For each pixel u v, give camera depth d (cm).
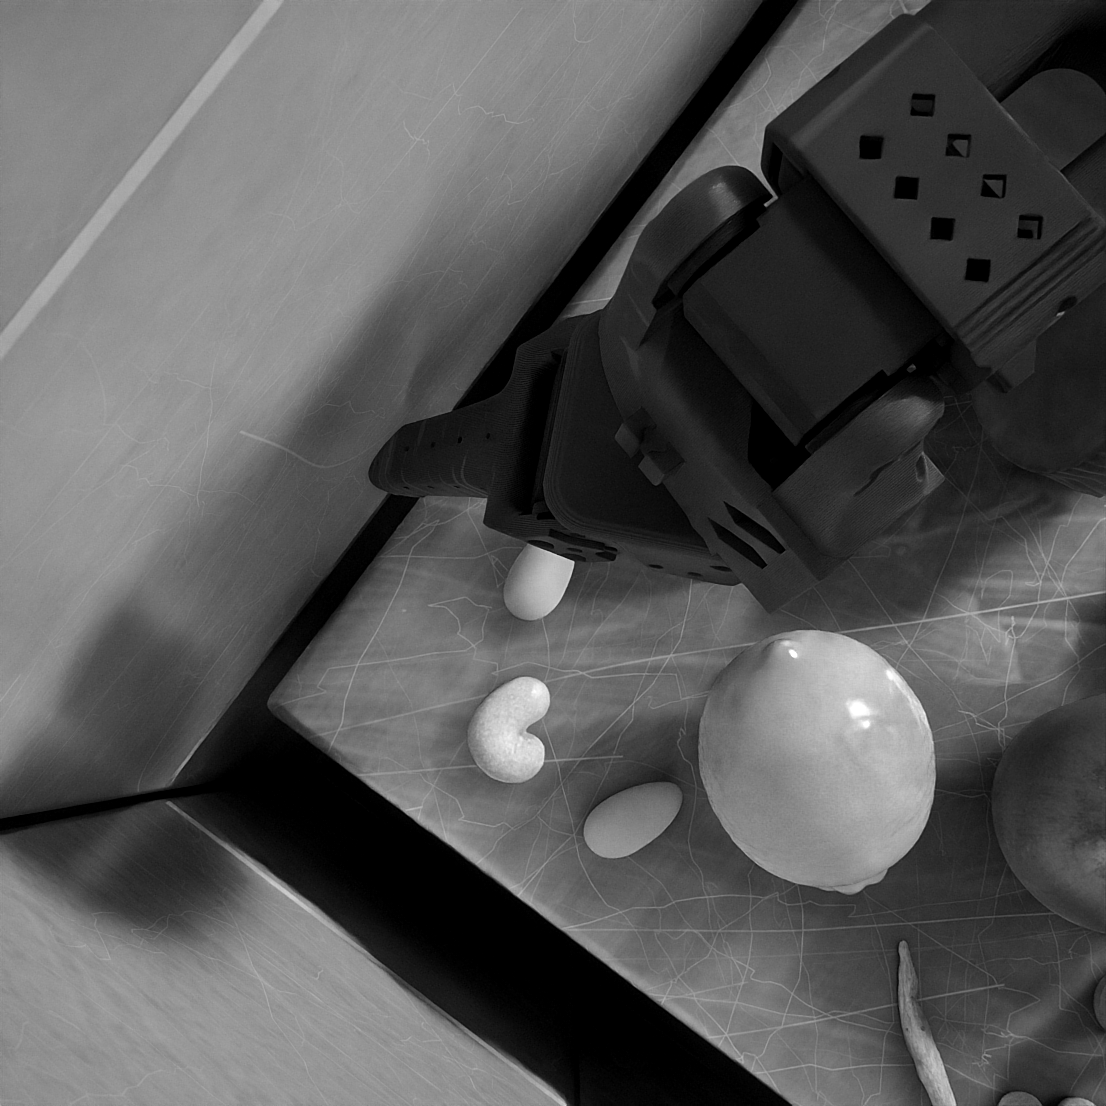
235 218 25.2
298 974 42.0
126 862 40.6
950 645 48.3
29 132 18.3
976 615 48.4
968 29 26.8
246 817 56.6
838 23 50.2
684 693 48.3
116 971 32.5
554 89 36.8
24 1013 27.4
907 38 26.1
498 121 34.5
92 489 27.5
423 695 48.4
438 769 48.2
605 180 48.7
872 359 26.2
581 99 39.6
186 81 20.8
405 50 26.9
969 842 47.8
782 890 47.7
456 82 30.3
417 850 78.6
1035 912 47.5
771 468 29.8
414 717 48.4
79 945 32.4
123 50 18.9
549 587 47.5
